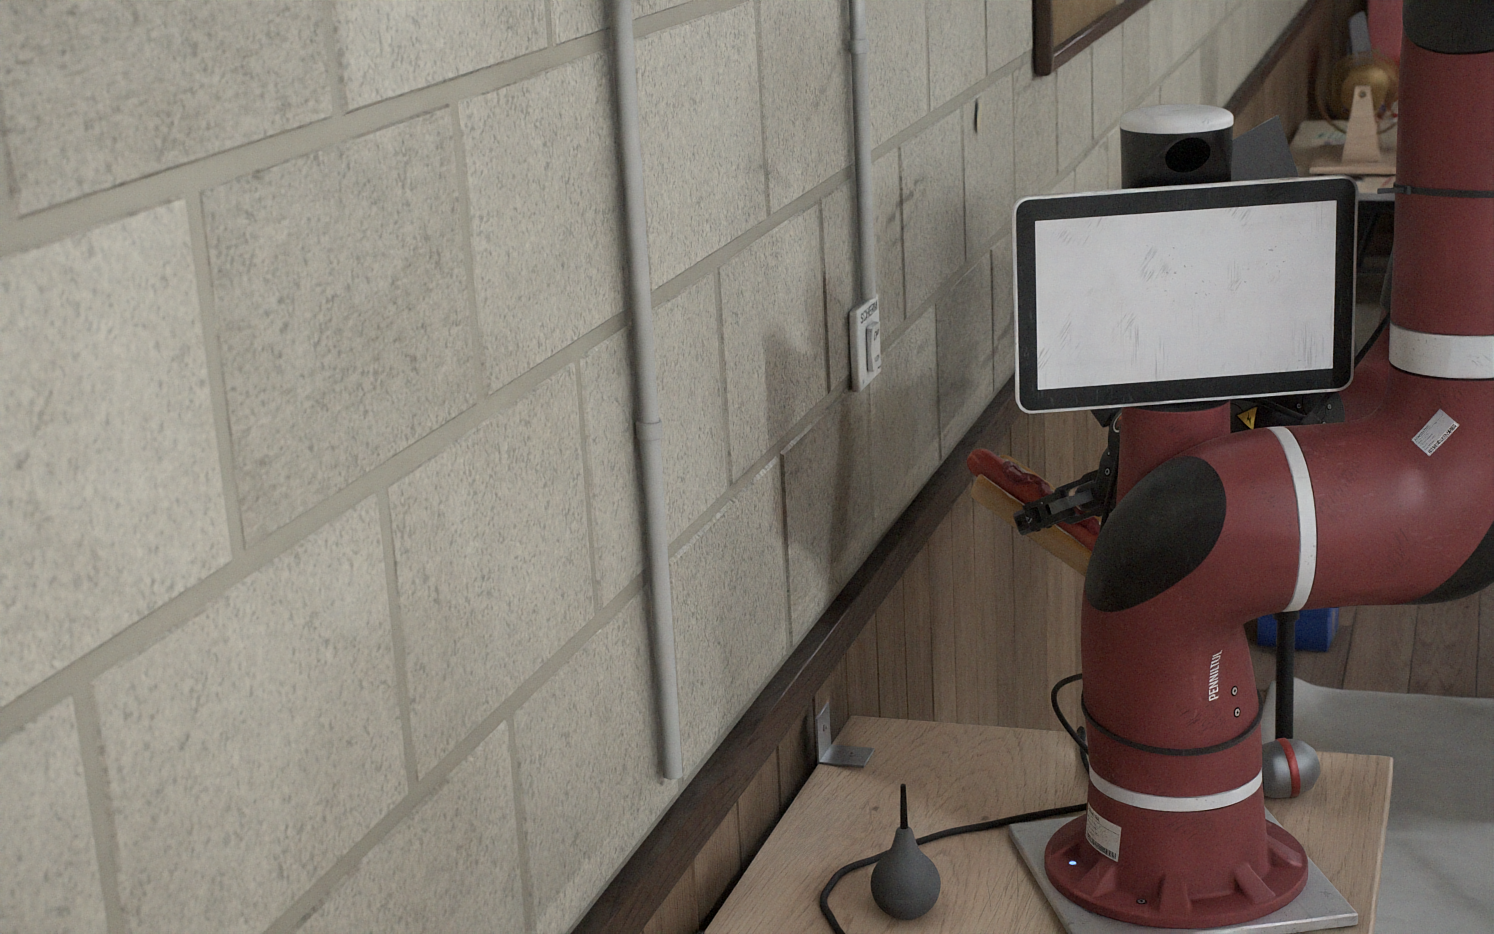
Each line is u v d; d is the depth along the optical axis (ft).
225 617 3.737
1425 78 5.164
